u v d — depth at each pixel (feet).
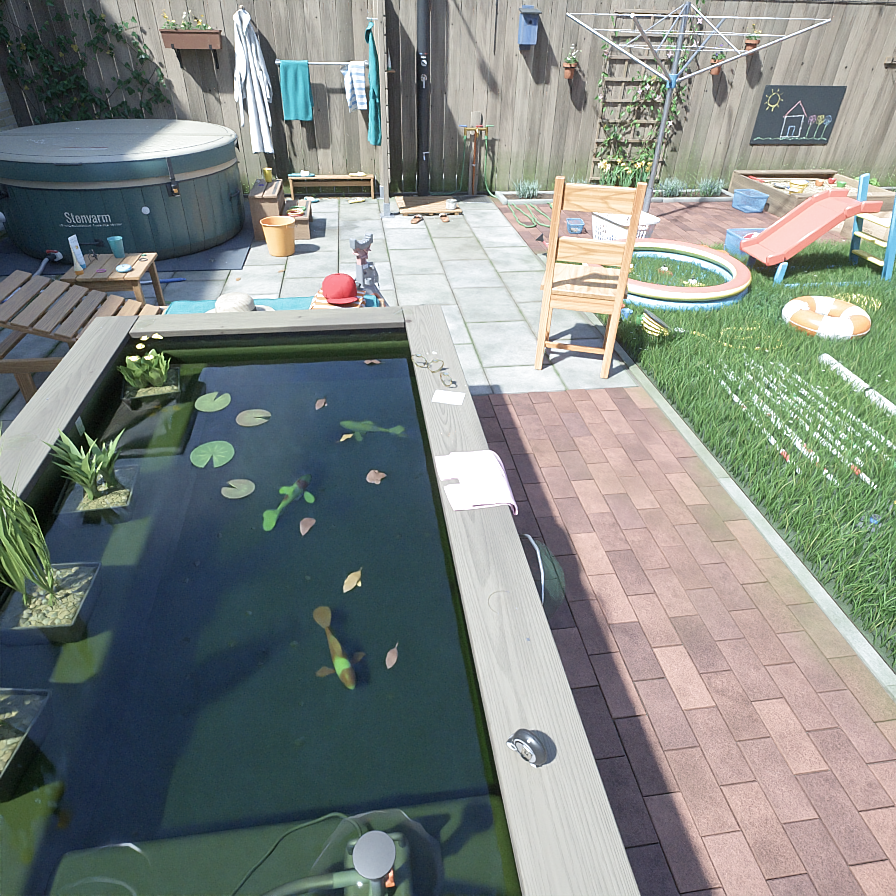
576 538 7.515
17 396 9.956
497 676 3.860
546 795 3.277
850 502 7.959
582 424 9.624
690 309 13.111
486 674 3.870
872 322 12.883
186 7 17.553
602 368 10.748
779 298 13.929
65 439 5.685
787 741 5.450
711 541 7.542
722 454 9.026
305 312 8.442
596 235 17.624
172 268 14.859
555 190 9.097
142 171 13.857
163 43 17.958
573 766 3.407
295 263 15.450
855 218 15.140
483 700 3.757
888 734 5.524
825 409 9.615
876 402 10.102
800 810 4.978
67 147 14.183
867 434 9.229
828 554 7.215
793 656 6.181
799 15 19.853
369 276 11.909
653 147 21.446
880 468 8.654
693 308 13.112
